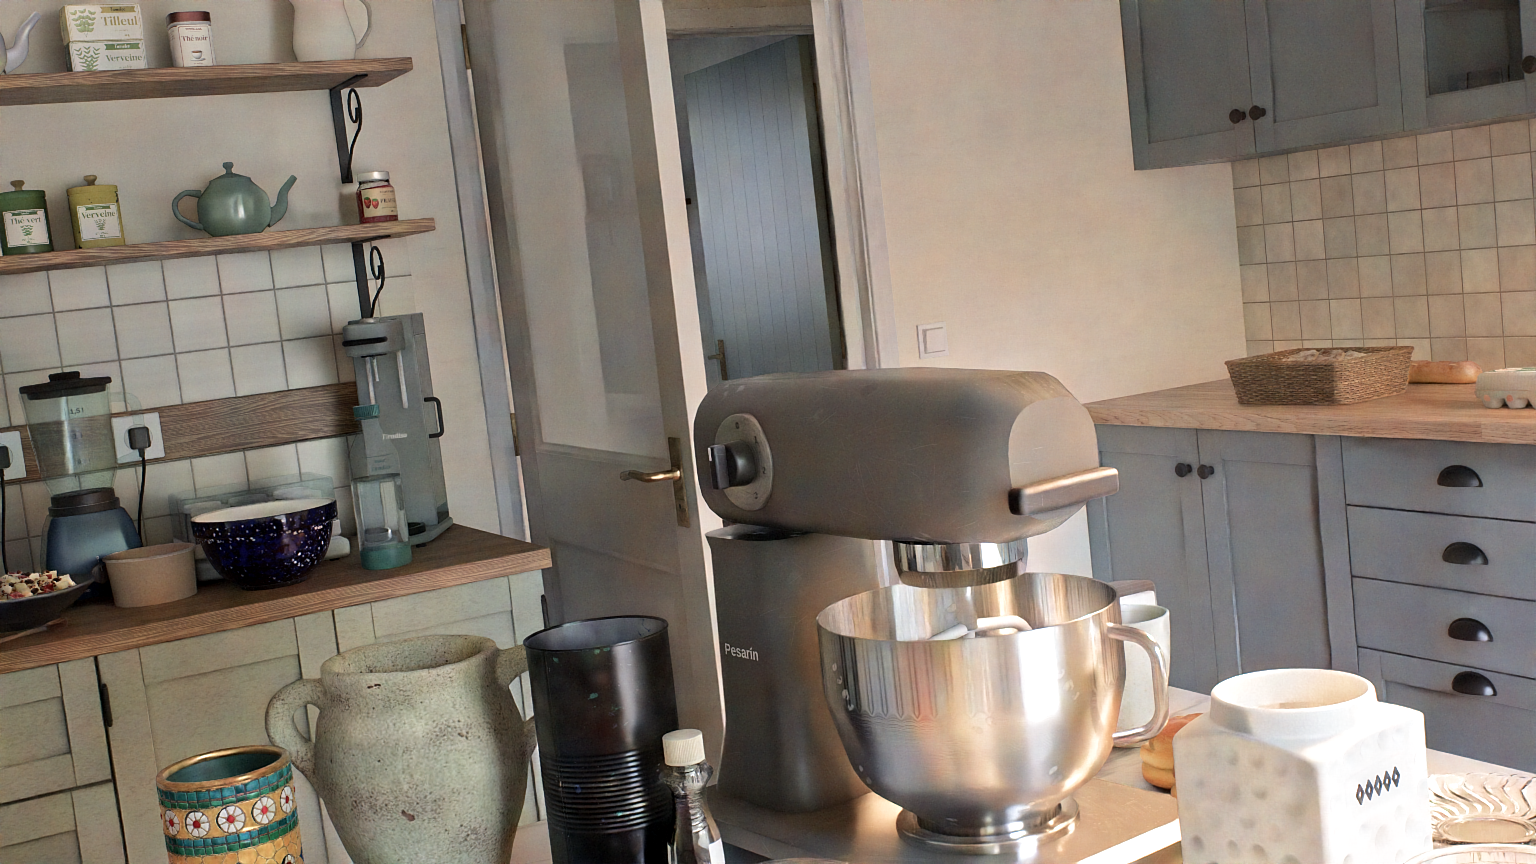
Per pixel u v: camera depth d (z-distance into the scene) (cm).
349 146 339.2
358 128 326.0
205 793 115.3
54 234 314.0
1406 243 403.9
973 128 410.3
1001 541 110.9
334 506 290.1
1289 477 369.2
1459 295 393.0
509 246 344.5
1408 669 347.2
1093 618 111.1
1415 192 399.5
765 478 123.9
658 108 272.6
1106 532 425.1
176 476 324.8
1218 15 401.7
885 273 398.3
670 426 284.1
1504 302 382.7
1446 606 336.5
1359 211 414.7
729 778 132.6
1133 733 112.5
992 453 107.5
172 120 323.1
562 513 339.3
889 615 127.5
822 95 403.1
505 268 348.7
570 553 341.3
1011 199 416.4
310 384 336.2
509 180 342.3
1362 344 419.9
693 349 277.2
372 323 312.4
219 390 328.0
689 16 511.8
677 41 659.0
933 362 407.4
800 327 572.3
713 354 671.3
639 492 300.9
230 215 310.6
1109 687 112.5
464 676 121.3
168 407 320.6
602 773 115.8
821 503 119.5
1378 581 350.7
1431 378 386.3
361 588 282.7
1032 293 420.5
